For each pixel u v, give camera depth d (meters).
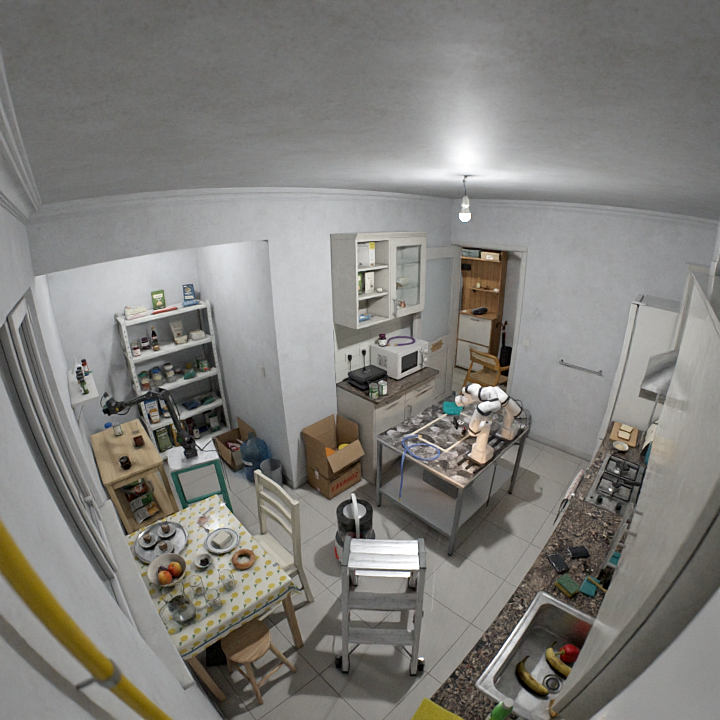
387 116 0.760
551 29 0.310
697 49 0.251
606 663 0.405
